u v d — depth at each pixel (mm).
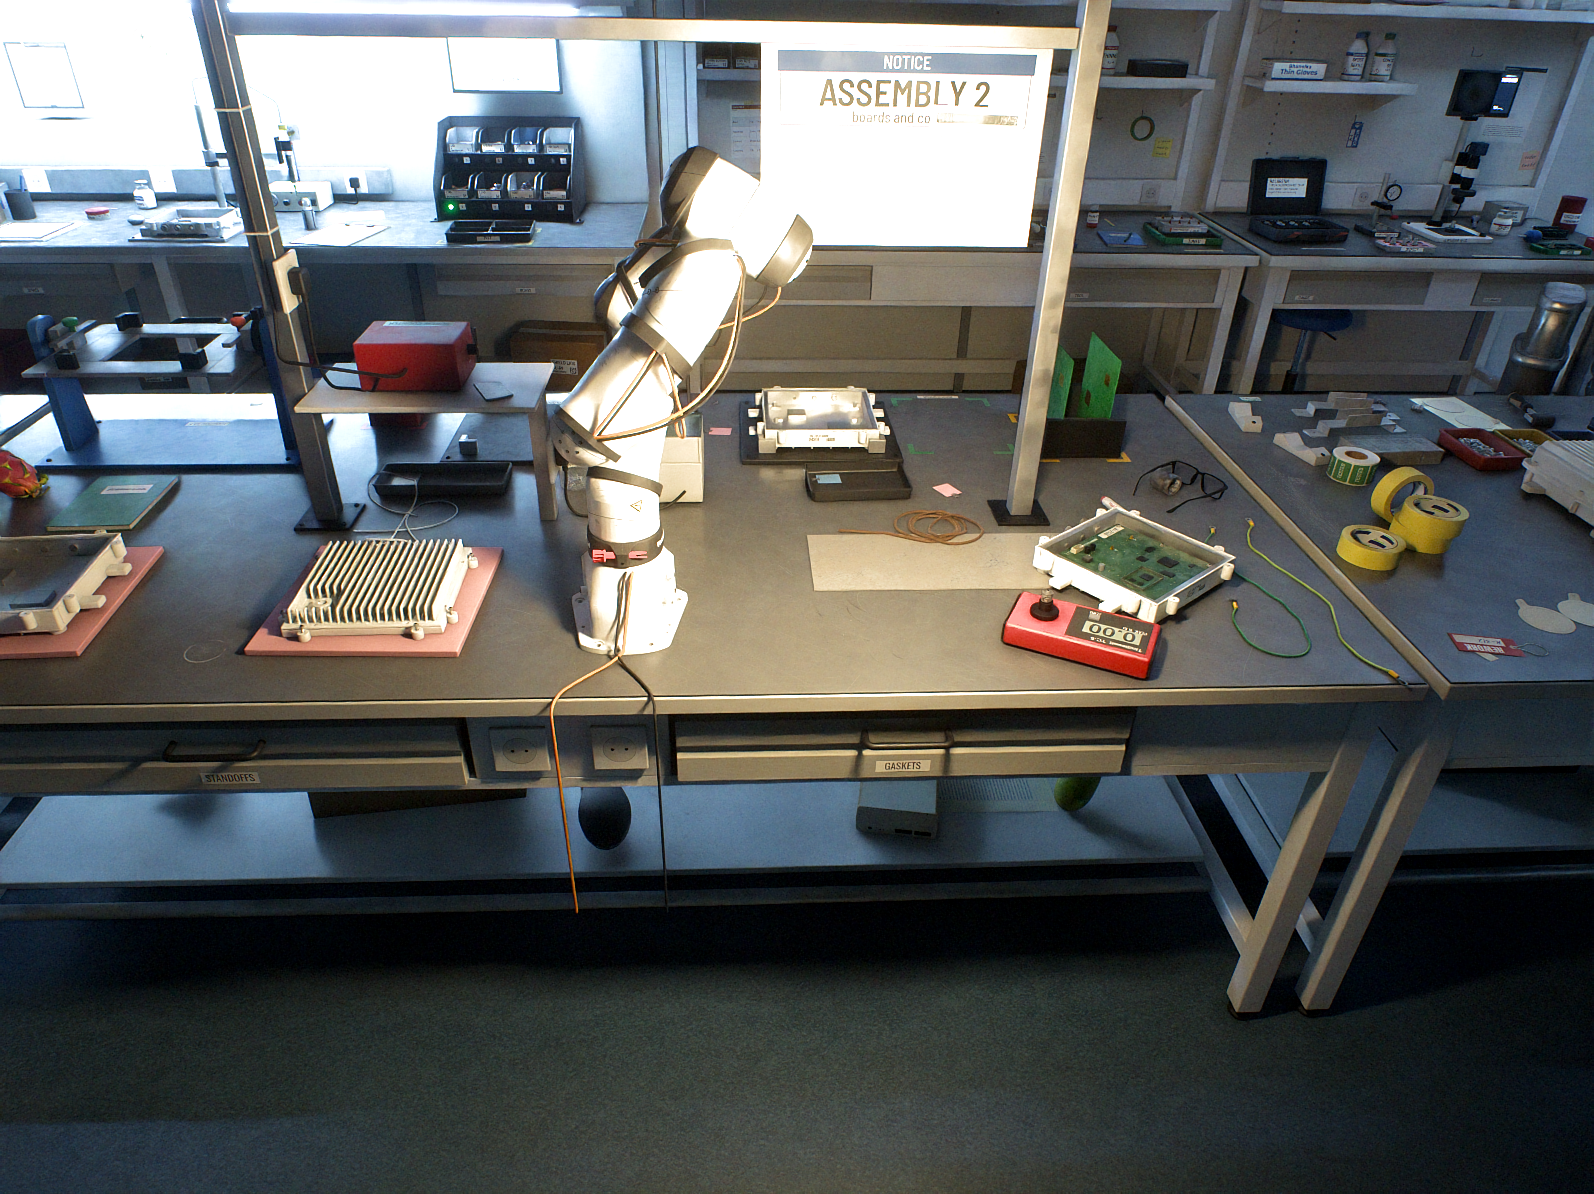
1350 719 1627
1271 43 4122
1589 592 1794
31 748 1504
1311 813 1740
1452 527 1863
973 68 1593
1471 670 1587
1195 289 3914
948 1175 1761
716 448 2230
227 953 2113
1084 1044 1979
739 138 4210
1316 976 1977
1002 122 1637
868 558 1835
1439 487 2142
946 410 2442
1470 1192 1748
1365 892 1842
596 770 1603
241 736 1512
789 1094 1881
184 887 2258
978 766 1618
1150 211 4412
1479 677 1572
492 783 1606
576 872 2076
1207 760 1659
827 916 2231
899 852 2138
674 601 1637
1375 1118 1860
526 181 4101
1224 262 3821
